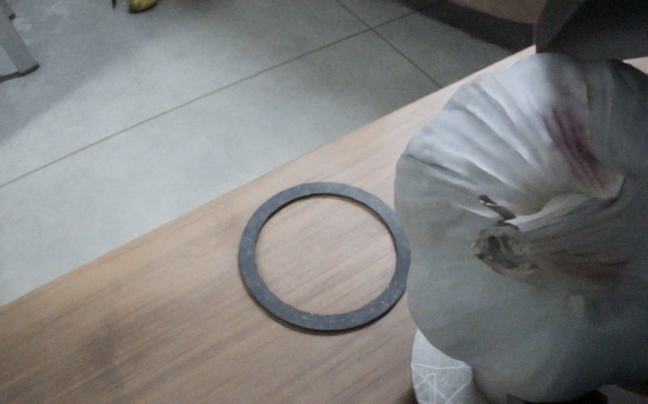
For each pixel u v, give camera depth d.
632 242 0.055
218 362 0.236
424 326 0.078
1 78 1.613
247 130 1.503
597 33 0.072
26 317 0.244
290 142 1.481
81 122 1.505
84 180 1.382
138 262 0.265
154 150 1.449
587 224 0.054
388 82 1.640
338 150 0.313
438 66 1.695
